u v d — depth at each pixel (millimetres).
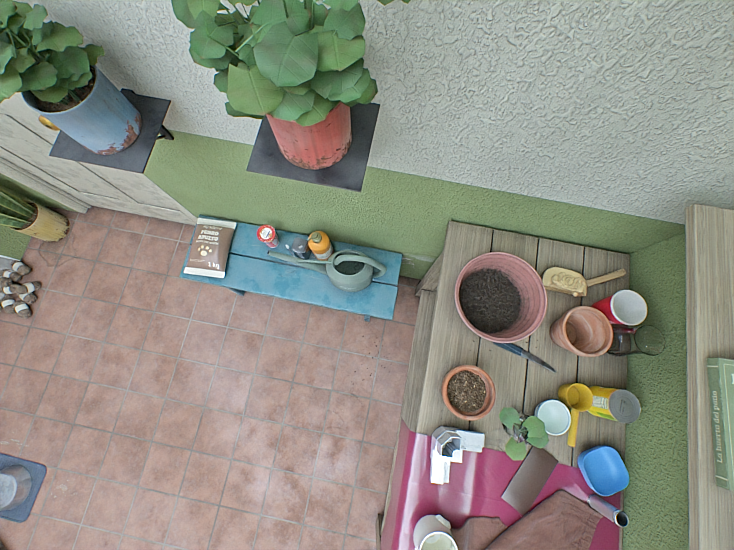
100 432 1696
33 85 506
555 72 508
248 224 1484
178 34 580
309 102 379
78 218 1951
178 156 1023
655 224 858
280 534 1600
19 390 1738
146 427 1702
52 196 1749
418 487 873
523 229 1034
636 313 900
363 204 1089
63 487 1639
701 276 607
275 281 1426
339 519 1615
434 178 857
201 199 1345
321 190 1052
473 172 798
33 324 1814
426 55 524
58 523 1605
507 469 887
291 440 1692
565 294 995
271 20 367
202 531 1601
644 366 909
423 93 598
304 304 1847
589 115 572
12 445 1680
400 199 1004
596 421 916
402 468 918
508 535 829
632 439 902
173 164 1084
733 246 620
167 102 740
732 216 633
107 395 1735
